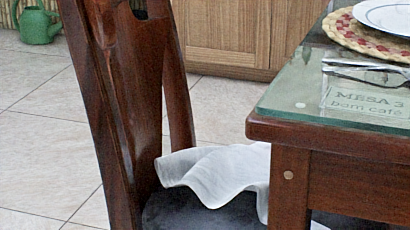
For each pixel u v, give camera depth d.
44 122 2.542
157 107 1.211
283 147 0.759
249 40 2.789
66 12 0.913
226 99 2.742
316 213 1.089
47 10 3.429
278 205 0.791
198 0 2.789
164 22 1.200
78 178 2.174
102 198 2.067
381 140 0.692
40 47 3.294
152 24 1.176
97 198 2.067
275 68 2.795
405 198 0.738
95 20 0.863
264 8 2.707
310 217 0.823
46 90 2.816
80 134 2.454
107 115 0.963
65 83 2.885
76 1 0.903
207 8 2.791
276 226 0.804
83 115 2.599
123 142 0.995
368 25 0.984
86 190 2.108
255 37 2.776
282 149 0.760
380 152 0.696
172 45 1.228
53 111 2.630
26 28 3.310
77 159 2.286
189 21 2.839
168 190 1.160
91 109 0.965
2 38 3.417
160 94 1.216
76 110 2.640
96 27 0.869
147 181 1.200
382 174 0.736
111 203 1.023
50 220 1.957
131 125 1.114
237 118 2.582
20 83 2.883
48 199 2.059
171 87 1.262
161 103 1.221
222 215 1.084
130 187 1.012
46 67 3.053
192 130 1.303
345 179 0.754
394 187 0.738
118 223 1.035
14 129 2.487
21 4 3.464
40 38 3.318
